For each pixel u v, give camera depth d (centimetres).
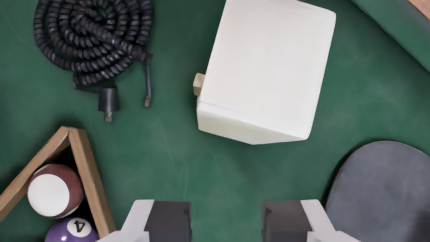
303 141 41.0
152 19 40.6
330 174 40.8
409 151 40.6
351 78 41.8
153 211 8.7
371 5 38.4
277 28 20.3
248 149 40.6
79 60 40.6
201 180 40.2
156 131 40.4
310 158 40.9
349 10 42.4
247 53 20.1
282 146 40.8
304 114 19.9
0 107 39.9
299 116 19.9
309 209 8.7
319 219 8.2
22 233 38.9
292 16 20.4
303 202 9.0
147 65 38.2
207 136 40.6
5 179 39.3
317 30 20.4
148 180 39.9
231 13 20.3
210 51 41.3
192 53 41.2
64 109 40.1
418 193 40.1
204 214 39.9
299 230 7.8
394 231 39.4
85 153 37.0
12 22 40.6
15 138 39.7
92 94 40.4
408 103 41.8
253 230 40.0
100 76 39.3
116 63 39.6
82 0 41.2
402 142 41.4
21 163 39.5
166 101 40.7
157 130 40.4
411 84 42.0
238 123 21.3
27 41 40.6
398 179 40.1
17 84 40.1
